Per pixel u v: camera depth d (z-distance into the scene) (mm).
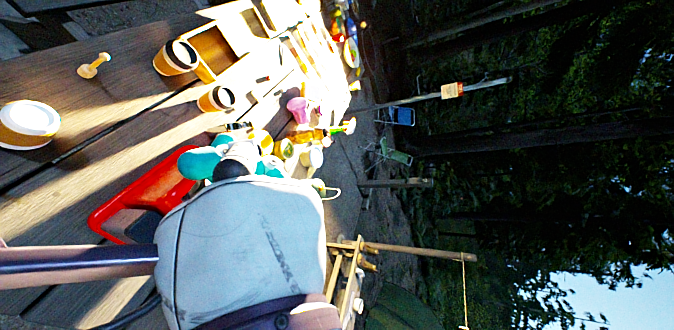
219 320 57
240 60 661
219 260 65
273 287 65
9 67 327
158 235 76
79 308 371
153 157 483
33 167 340
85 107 395
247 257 65
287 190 86
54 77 366
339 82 1467
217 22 599
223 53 661
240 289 62
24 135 285
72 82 383
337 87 1430
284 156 821
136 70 467
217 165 83
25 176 354
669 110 6015
